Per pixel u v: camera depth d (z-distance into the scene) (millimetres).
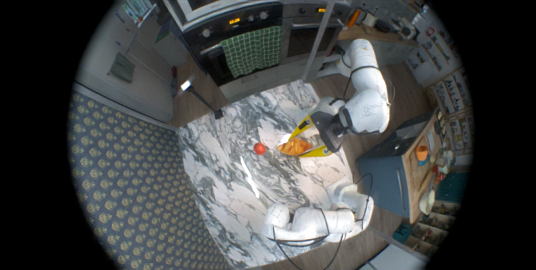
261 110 780
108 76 456
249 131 752
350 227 248
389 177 835
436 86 1268
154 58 1268
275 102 791
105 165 176
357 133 231
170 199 462
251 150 728
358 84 236
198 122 767
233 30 545
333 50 1212
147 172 387
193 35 459
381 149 1105
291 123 761
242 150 728
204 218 630
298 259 1181
